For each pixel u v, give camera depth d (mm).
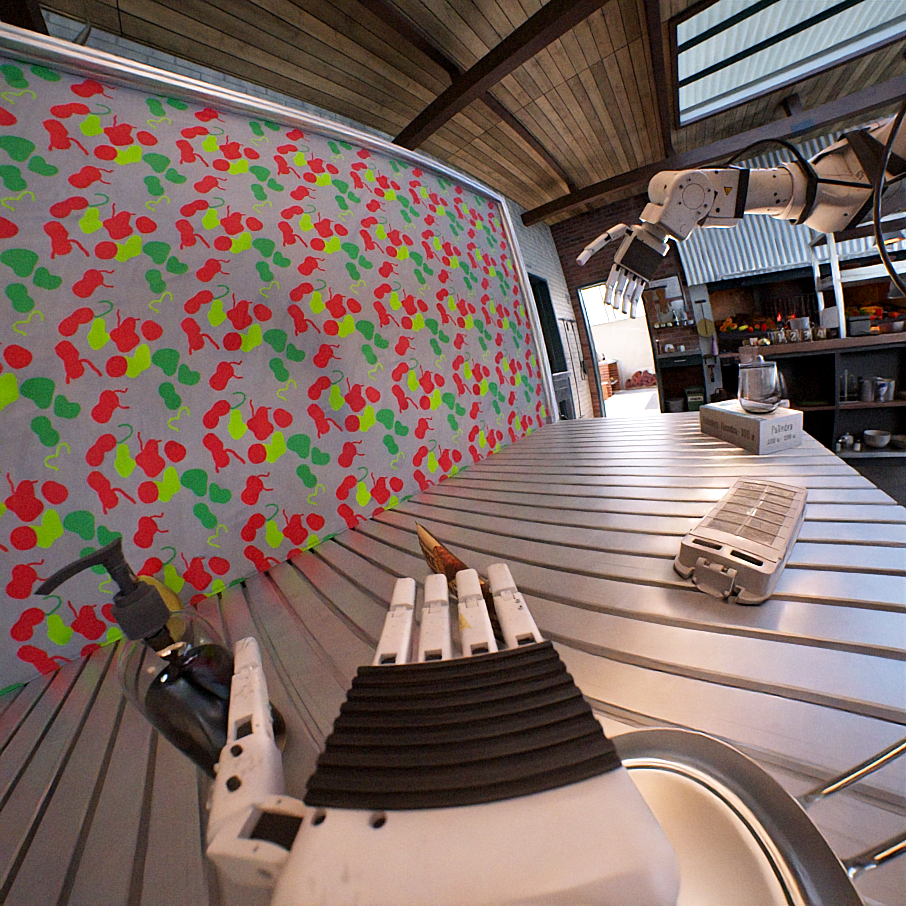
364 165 532
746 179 234
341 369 531
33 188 129
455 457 746
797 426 334
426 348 685
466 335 788
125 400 263
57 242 165
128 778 81
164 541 297
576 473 555
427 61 984
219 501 367
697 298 2802
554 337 3557
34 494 169
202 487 349
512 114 1517
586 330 3999
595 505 411
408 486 640
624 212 2974
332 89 1039
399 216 620
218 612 296
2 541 137
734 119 1233
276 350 438
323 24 646
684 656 142
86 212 183
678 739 83
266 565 414
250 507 404
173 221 277
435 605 153
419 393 668
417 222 663
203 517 346
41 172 130
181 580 307
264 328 420
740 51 751
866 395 901
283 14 548
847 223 195
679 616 177
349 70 941
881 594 91
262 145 353
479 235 855
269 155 368
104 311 228
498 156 2070
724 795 58
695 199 276
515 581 296
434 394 701
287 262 437
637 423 801
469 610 140
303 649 234
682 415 756
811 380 1220
